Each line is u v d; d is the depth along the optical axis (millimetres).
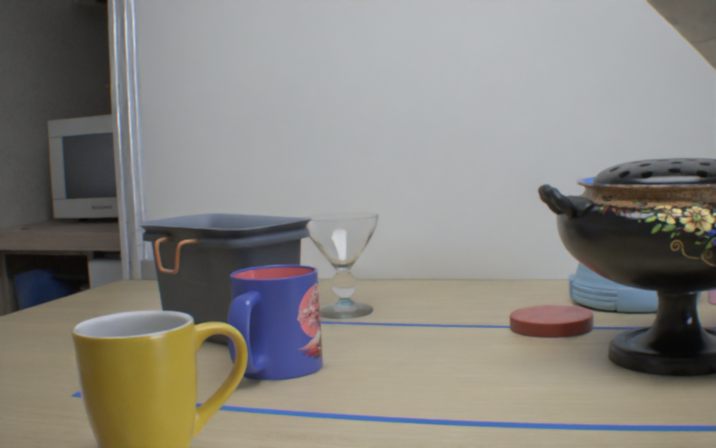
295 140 1353
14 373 822
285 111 1354
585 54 1195
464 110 1262
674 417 612
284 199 1371
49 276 1812
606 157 1203
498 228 1265
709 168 695
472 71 1251
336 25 1310
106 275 1717
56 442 616
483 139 1258
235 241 867
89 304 1211
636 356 745
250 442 615
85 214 1908
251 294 765
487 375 765
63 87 2128
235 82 1376
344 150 1329
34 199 2016
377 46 1293
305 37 1329
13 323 1082
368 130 1313
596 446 568
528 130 1235
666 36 1155
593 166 1210
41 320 1099
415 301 1138
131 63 1405
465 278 1290
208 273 919
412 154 1295
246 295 762
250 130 1377
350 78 1313
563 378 739
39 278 1801
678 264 668
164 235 943
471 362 813
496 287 1211
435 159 1284
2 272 1863
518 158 1244
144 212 1446
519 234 1256
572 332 891
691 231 652
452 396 708
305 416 672
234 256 881
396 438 612
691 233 652
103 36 2299
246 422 662
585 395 685
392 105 1296
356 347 898
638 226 673
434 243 1299
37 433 636
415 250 1310
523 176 1245
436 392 722
